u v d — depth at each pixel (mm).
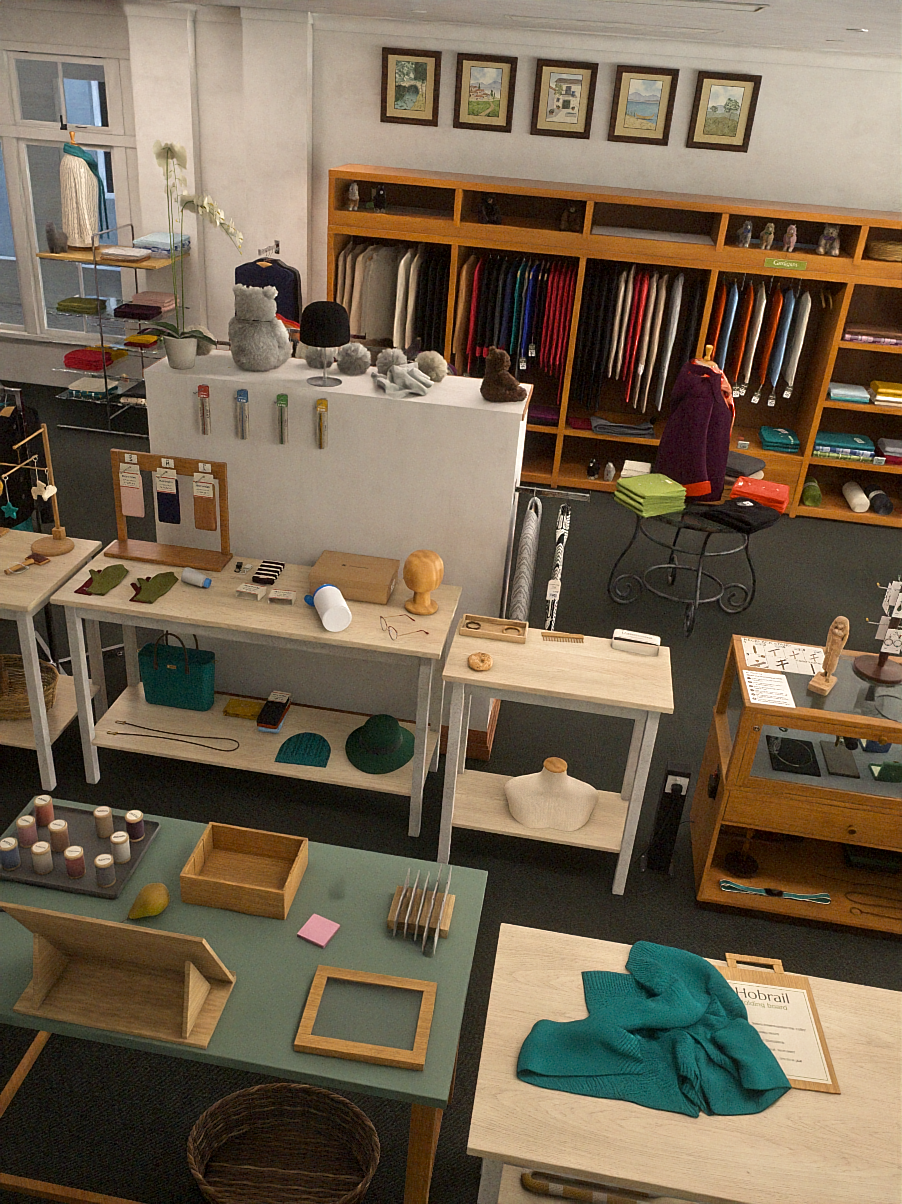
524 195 7255
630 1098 2072
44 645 5058
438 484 3964
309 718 4369
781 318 7060
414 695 4446
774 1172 1955
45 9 7590
